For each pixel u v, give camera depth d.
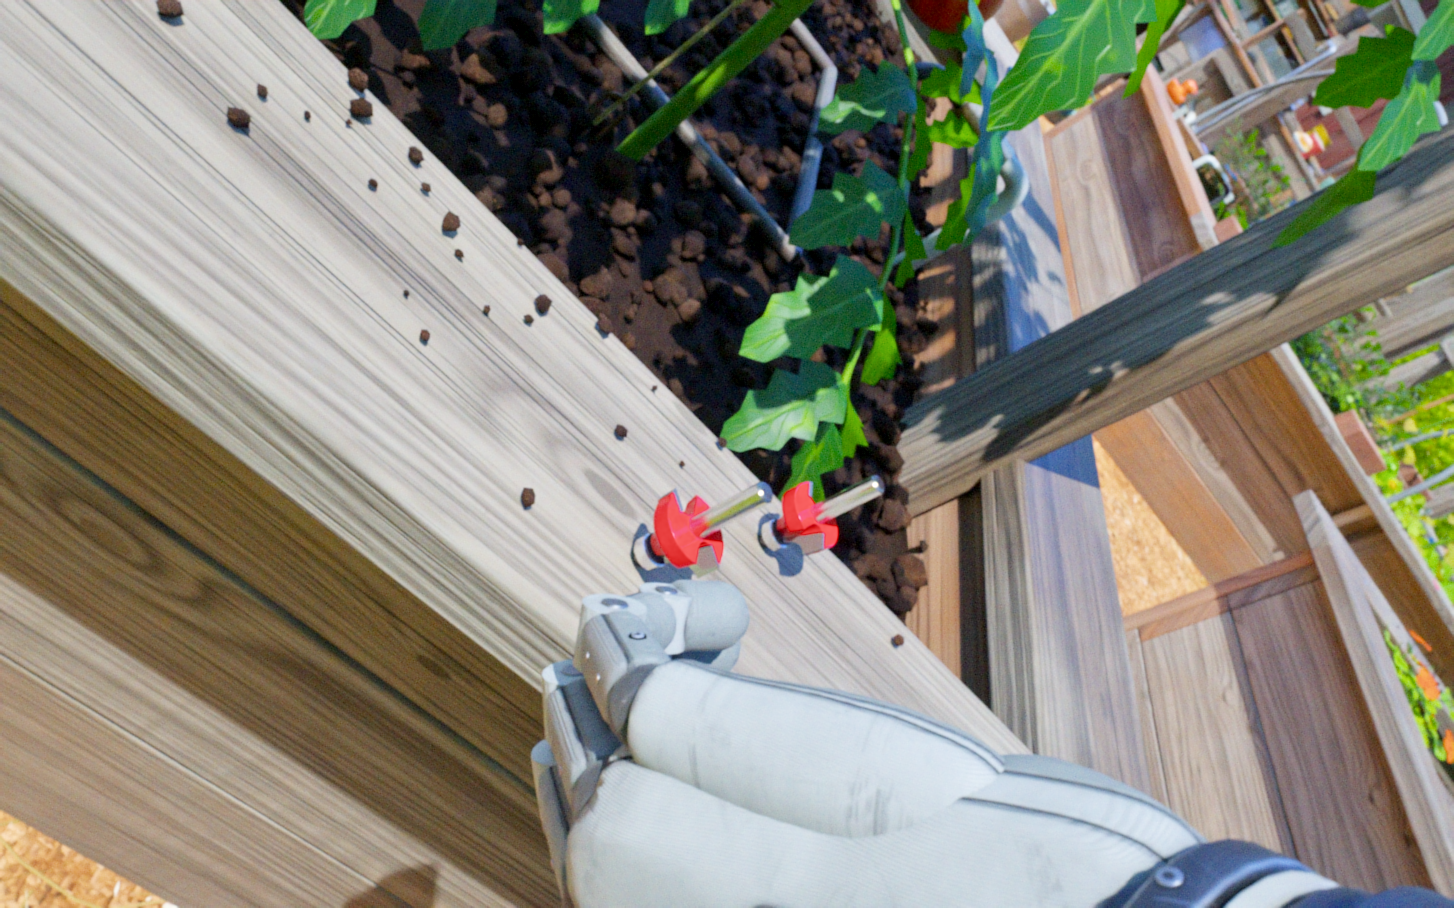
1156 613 2.160
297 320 0.316
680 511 0.371
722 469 0.459
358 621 0.514
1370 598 1.968
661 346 0.650
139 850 0.713
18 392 0.449
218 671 0.560
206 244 0.303
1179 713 1.973
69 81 0.291
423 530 0.327
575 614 0.351
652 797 0.177
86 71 0.297
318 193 0.345
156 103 0.311
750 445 0.551
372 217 0.360
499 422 0.364
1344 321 3.092
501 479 0.352
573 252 0.622
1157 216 3.119
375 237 0.357
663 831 0.173
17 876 0.701
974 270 1.016
